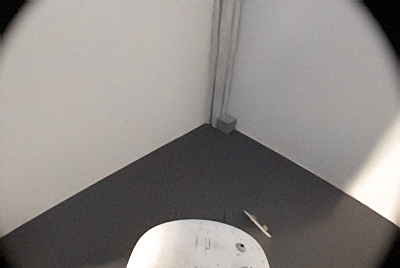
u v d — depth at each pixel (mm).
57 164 312
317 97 347
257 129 486
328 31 283
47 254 277
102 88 306
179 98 441
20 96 227
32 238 293
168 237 90
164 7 306
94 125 328
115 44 284
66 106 279
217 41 412
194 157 453
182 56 387
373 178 326
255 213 347
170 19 326
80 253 284
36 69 226
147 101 382
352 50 270
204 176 410
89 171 366
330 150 371
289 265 278
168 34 339
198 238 87
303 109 378
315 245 300
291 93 382
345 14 252
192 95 466
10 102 221
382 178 313
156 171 418
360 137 318
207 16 377
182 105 459
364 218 334
